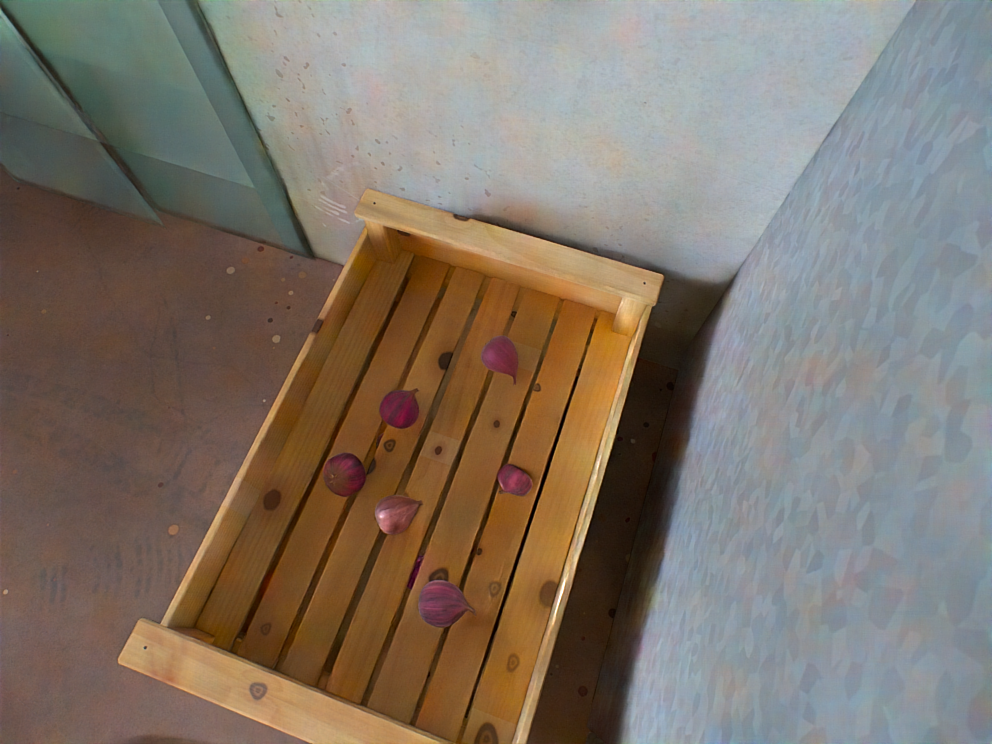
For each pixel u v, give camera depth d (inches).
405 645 28.81
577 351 34.49
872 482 12.43
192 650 24.66
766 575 16.17
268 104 33.85
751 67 22.78
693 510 25.77
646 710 23.18
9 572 39.28
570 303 35.62
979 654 8.31
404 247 36.75
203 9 29.32
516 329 34.98
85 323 45.92
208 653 24.62
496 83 27.36
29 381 44.17
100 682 36.95
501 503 31.30
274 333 45.67
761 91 23.49
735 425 23.61
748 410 22.55
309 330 45.78
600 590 39.02
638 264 35.35
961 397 10.47
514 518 31.02
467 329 40.24
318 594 29.63
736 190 28.15
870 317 14.96
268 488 31.54
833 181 21.27
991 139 12.14
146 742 35.80
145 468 41.84
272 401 43.68
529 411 33.15
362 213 32.59
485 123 29.70
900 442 11.89
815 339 18.14
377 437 37.48
